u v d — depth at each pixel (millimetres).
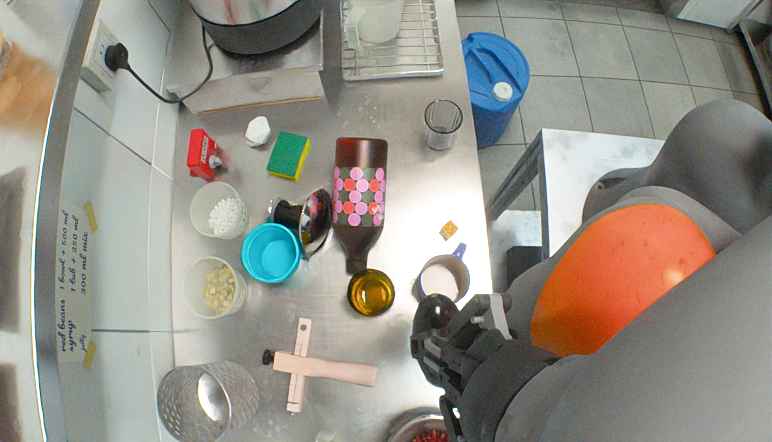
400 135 901
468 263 860
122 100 677
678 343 103
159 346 779
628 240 269
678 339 105
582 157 899
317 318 842
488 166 1748
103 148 623
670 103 1811
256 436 803
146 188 776
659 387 98
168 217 870
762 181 445
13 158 224
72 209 537
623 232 277
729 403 79
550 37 1853
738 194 469
